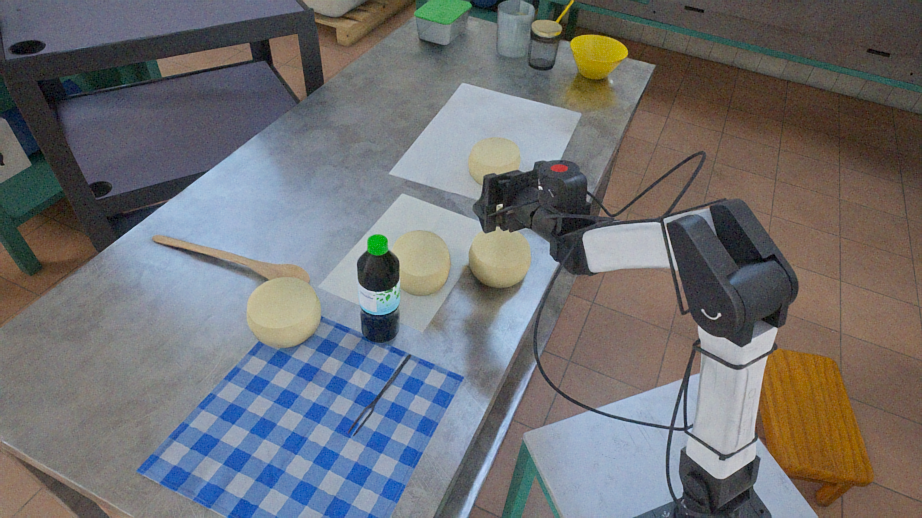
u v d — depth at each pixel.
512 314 1.019
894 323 2.284
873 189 2.902
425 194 1.229
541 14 3.058
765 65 3.652
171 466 0.790
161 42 1.309
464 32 1.777
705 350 0.624
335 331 0.965
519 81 1.592
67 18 1.336
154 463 0.791
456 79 1.575
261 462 0.802
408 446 0.834
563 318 2.181
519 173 0.904
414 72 1.585
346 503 0.772
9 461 1.666
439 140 1.365
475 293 1.047
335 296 1.019
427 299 1.028
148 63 2.287
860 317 2.293
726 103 3.396
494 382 0.920
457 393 0.901
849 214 2.747
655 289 2.319
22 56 1.206
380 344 0.953
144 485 0.771
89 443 0.805
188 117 1.758
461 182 1.261
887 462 1.863
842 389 1.769
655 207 2.679
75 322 0.942
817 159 3.054
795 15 2.569
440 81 1.561
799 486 1.785
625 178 2.818
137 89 1.845
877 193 2.881
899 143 3.225
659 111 3.279
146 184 1.532
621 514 0.793
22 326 0.929
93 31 1.302
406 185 1.245
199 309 0.978
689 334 2.171
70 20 1.330
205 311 0.976
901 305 2.355
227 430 0.831
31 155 2.262
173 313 0.968
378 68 1.586
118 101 1.791
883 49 2.515
